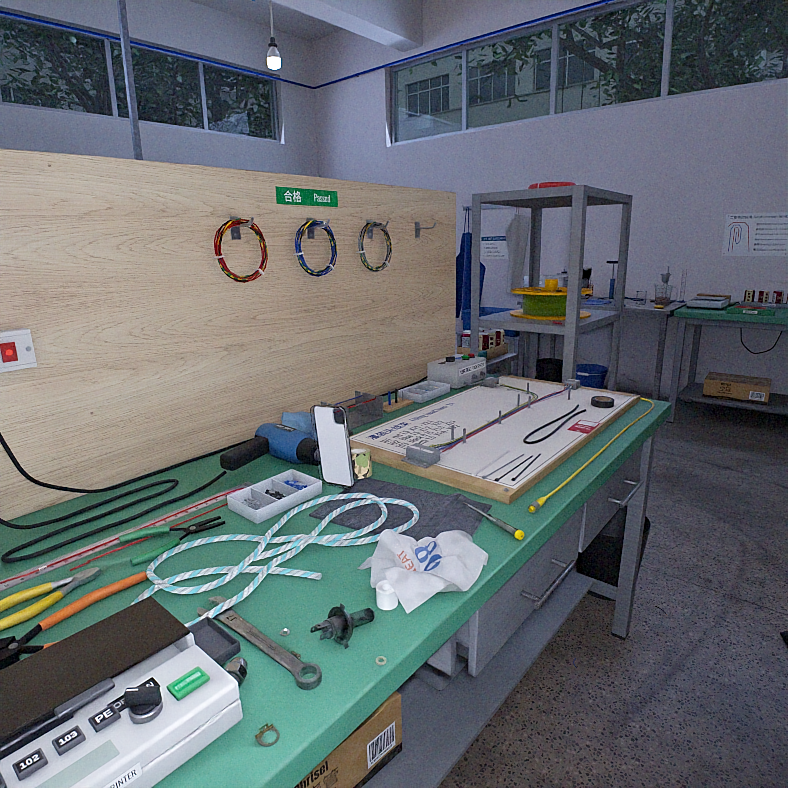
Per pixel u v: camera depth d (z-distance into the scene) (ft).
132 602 2.219
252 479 3.421
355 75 18.147
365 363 5.056
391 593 2.135
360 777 3.377
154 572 2.433
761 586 6.193
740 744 4.195
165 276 3.417
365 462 3.350
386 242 4.943
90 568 2.405
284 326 4.239
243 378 4.016
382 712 3.417
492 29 14.824
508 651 4.581
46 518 2.946
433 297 5.731
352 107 18.777
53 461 3.064
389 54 17.260
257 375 4.112
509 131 15.219
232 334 3.880
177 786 1.425
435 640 2.067
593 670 5.065
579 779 3.989
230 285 3.801
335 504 3.036
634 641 5.420
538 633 4.786
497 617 2.858
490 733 4.427
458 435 3.966
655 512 8.045
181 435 3.689
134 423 3.414
